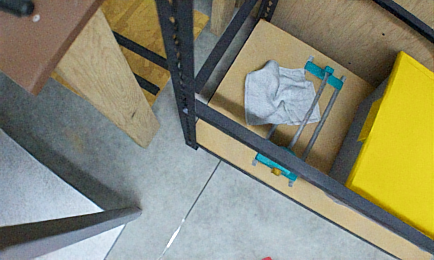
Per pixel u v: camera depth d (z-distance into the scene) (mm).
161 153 1167
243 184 1160
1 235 287
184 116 735
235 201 1149
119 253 1103
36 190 906
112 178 1146
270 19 1122
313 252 1128
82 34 406
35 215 893
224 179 1160
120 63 573
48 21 326
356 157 838
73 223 496
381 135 776
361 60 1094
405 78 804
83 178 1141
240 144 1058
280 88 1091
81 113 1179
